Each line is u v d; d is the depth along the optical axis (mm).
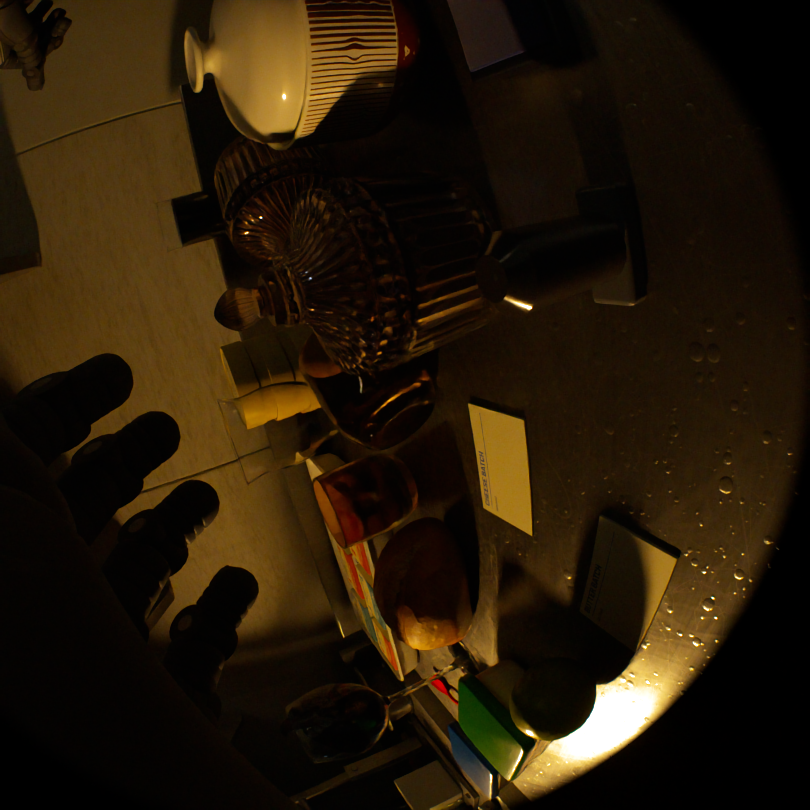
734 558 102
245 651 783
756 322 89
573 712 167
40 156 540
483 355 254
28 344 580
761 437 92
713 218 96
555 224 118
